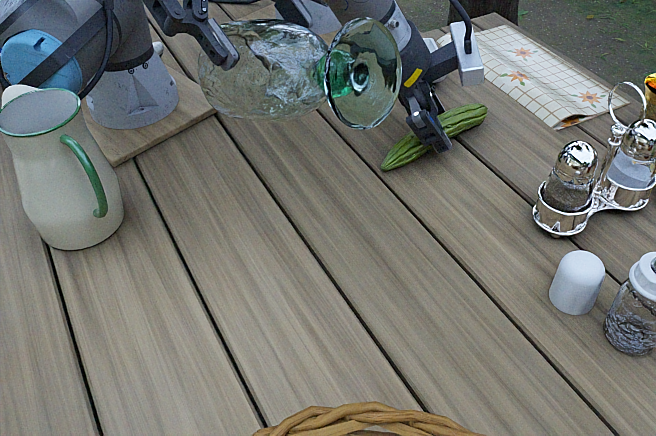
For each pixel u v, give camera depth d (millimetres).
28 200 658
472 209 740
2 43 666
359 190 769
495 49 1589
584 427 537
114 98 829
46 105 669
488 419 546
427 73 731
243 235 717
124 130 853
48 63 657
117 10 744
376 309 636
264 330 621
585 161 632
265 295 653
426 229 729
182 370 589
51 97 664
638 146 666
